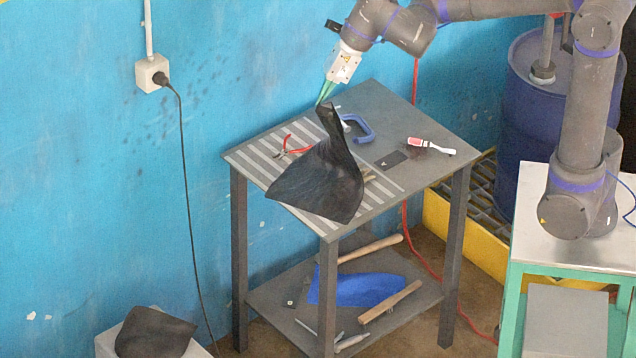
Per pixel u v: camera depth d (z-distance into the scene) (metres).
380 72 5.345
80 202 4.694
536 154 5.470
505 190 5.669
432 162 4.928
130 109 4.642
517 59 5.462
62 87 4.420
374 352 5.446
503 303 5.337
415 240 5.881
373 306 5.274
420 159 4.938
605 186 4.596
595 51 4.201
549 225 4.564
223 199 5.126
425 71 5.511
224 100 4.895
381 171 4.891
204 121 4.881
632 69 5.697
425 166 4.913
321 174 4.848
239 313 5.310
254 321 5.548
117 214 4.827
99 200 4.744
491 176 5.930
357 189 4.770
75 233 4.745
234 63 4.842
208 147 4.953
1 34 4.181
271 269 5.483
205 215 5.106
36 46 4.283
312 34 5.017
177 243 5.081
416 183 4.851
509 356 4.943
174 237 5.057
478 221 5.716
